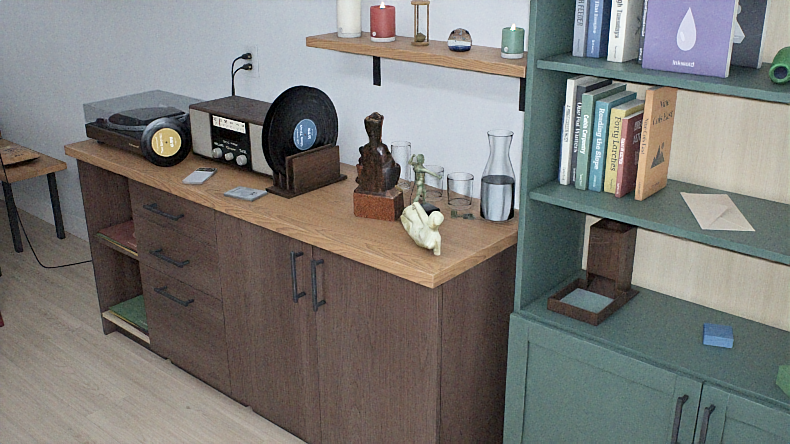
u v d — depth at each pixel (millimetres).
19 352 3234
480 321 2168
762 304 1936
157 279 2892
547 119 1907
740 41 1711
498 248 2148
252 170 2656
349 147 2784
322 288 2273
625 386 1867
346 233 2191
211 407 2873
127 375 3073
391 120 2618
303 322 2379
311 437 2524
